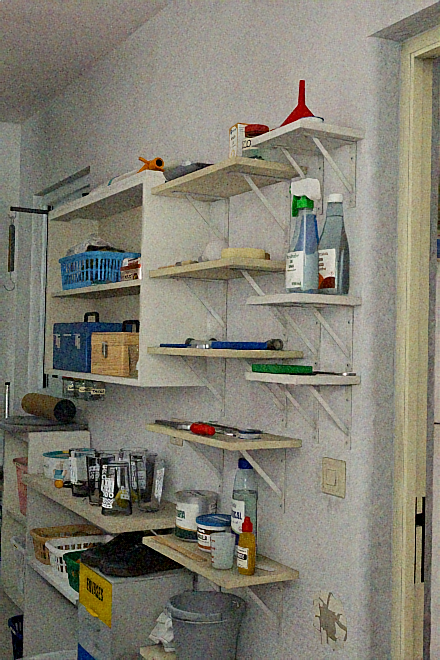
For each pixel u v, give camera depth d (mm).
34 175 3989
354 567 1769
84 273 2792
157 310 2312
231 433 2053
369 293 1772
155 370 2308
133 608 2288
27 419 3191
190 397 2468
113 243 3020
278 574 1916
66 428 3161
